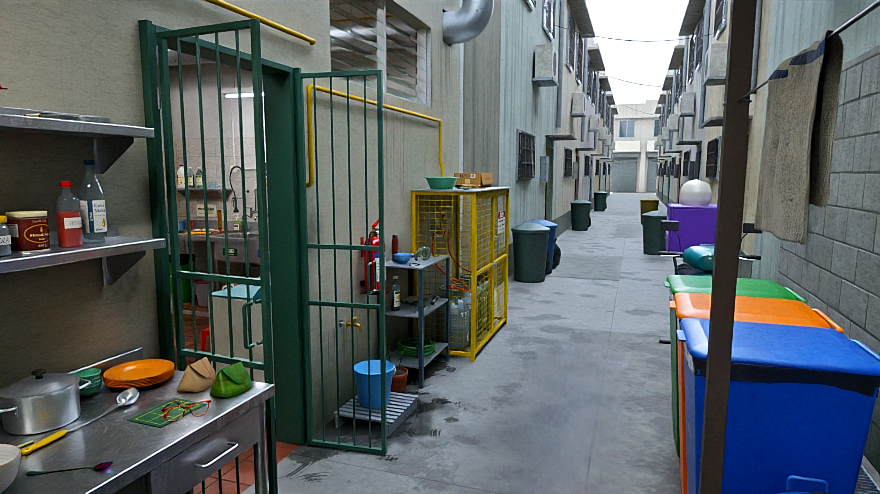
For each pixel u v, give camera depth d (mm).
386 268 4315
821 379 1847
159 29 2173
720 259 1416
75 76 1871
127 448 1502
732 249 1404
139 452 1481
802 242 769
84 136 1877
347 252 3713
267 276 2054
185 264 6810
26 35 1717
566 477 2933
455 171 5856
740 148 1371
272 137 3080
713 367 1453
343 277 3676
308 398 3221
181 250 7334
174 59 6392
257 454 1952
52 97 1801
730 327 1428
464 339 4863
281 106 3038
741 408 1948
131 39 2070
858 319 3336
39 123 1564
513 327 5788
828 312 3848
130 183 2094
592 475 2953
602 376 4394
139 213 2138
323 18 3307
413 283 4825
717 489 1486
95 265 1972
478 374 4434
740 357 1908
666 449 3232
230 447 1763
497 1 7215
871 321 3156
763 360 1885
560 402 3894
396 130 4378
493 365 4642
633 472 2983
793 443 1916
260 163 1990
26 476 1363
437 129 5272
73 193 1883
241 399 1828
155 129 2142
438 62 5217
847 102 3681
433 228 5254
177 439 1553
